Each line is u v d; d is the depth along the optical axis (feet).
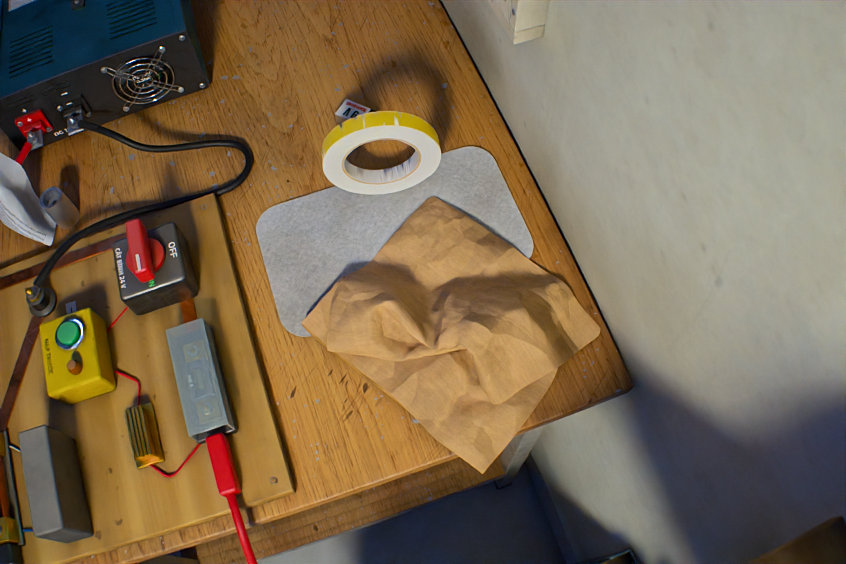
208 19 2.926
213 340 2.214
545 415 2.174
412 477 3.959
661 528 2.401
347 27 2.875
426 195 2.505
